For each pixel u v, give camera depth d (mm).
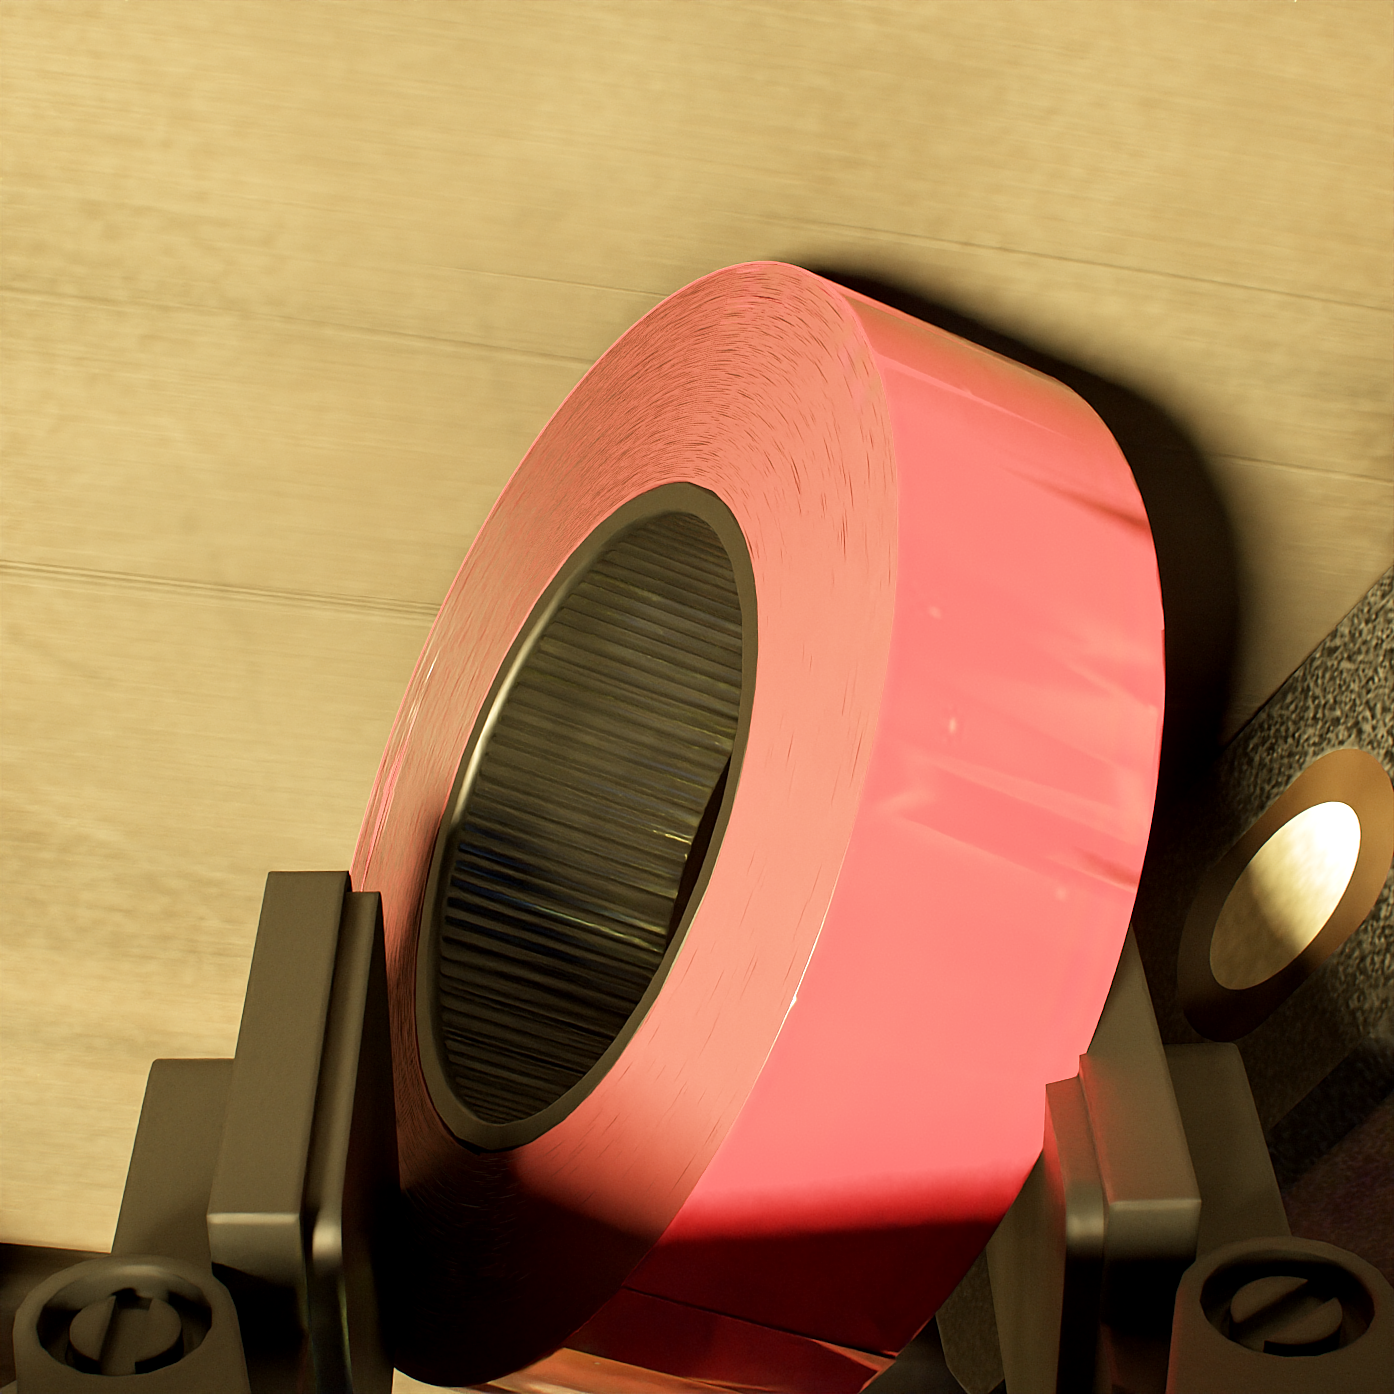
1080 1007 190
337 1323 181
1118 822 191
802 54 223
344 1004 198
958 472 195
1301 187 234
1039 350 243
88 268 230
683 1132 189
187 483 245
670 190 230
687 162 228
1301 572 261
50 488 244
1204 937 263
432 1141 221
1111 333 242
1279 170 233
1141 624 196
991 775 187
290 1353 178
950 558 190
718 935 193
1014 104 227
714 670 238
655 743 241
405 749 248
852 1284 192
